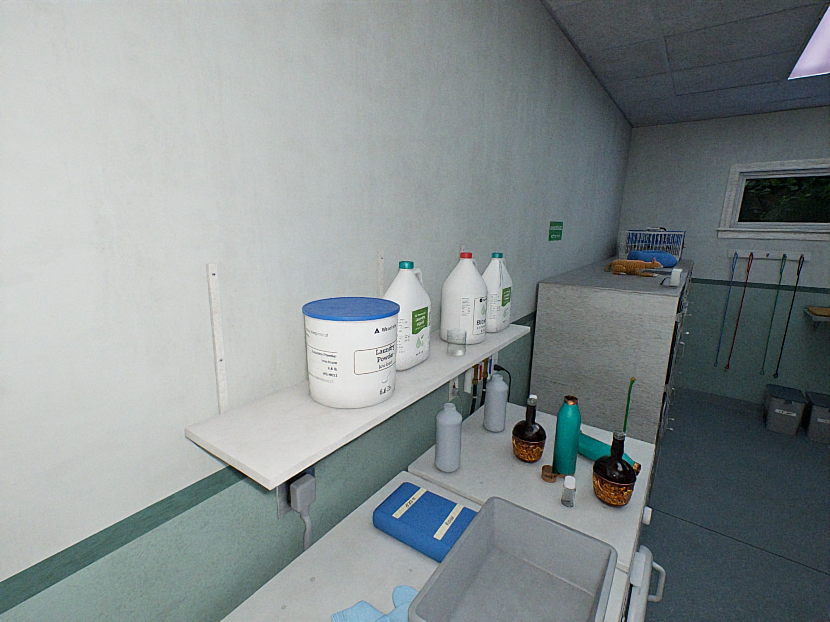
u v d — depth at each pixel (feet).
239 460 2.146
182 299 2.397
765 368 12.776
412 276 3.482
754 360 12.897
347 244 3.450
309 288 3.175
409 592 2.967
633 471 3.859
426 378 3.304
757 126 12.001
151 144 2.161
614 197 12.984
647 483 4.312
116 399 2.192
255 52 2.559
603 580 2.705
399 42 3.640
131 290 2.176
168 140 2.224
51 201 1.870
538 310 7.784
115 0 1.965
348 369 2.676
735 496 9.031
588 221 10.552
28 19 1.740
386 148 3.691
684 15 6.453
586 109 8.894
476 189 5.232
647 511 4.115
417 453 4.927
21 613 2.004
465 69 4.609
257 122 2.631
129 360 2.216
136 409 2.279
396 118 3.747
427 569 3.170
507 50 5.397
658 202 13.673
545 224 7.721
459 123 4.665
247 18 2.490
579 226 9.861
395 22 3.562
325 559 3.244
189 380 2.499
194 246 2.411
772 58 8.079
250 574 3.099
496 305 4.611
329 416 2.637
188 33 2.236
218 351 2.581
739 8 6.248
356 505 4.066
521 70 5.847
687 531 7.960
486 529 3.270
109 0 1.947
